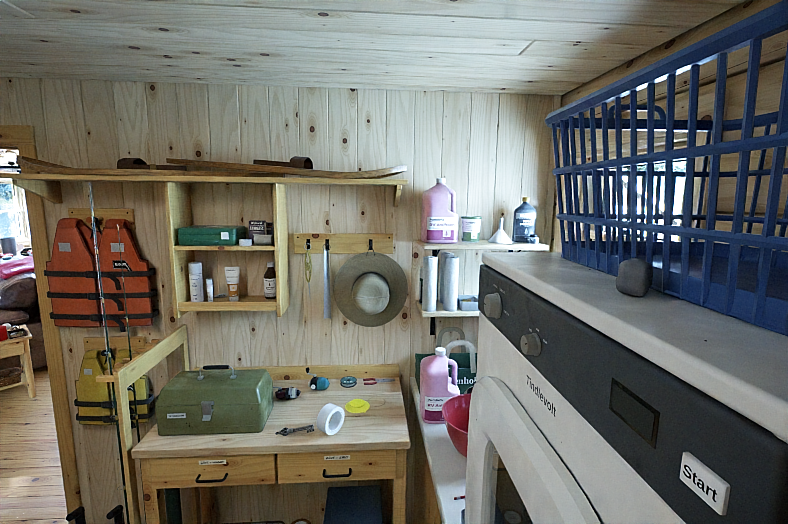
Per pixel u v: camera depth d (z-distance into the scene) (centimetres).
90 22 111.9
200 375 156.7
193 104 174.4
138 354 160.6
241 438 148.7
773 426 22.2
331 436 150.6
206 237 165.9
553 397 48.9
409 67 147.6
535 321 53.0
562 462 45.8
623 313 38.3
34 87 168.8
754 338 31.9
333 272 191.0
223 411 149.5
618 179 52.3
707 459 26.2
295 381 194.4
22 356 360.3
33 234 176.5
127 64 148.1
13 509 224.2
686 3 96.7
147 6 101.7
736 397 24.4
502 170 189.2
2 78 167.3
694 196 108.1
